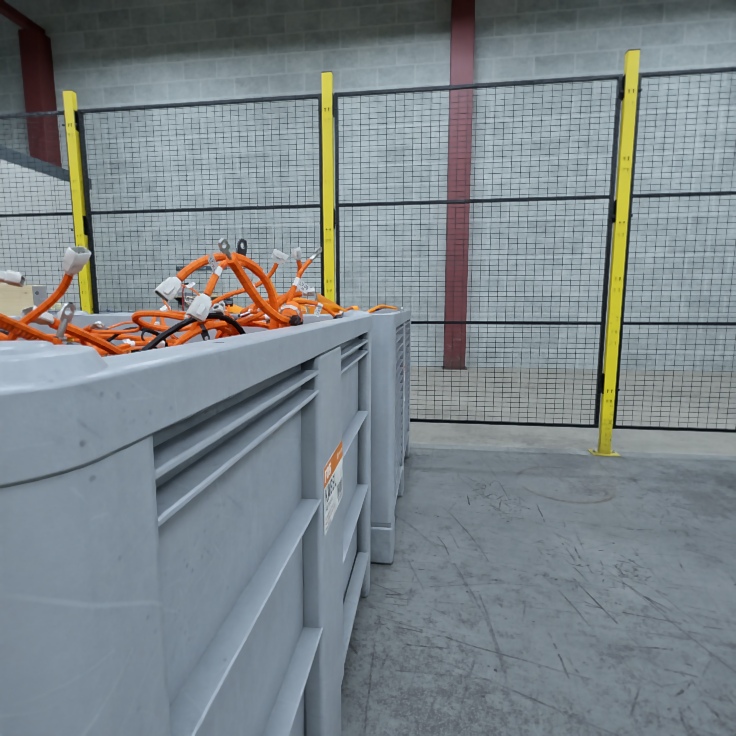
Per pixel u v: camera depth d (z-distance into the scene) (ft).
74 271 1.569
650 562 5.056
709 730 3.066
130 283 22.406
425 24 19.055
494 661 3.659
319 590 2.364
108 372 0.720
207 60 20.467
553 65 18.611
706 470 7.838
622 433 10.078
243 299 21.730
